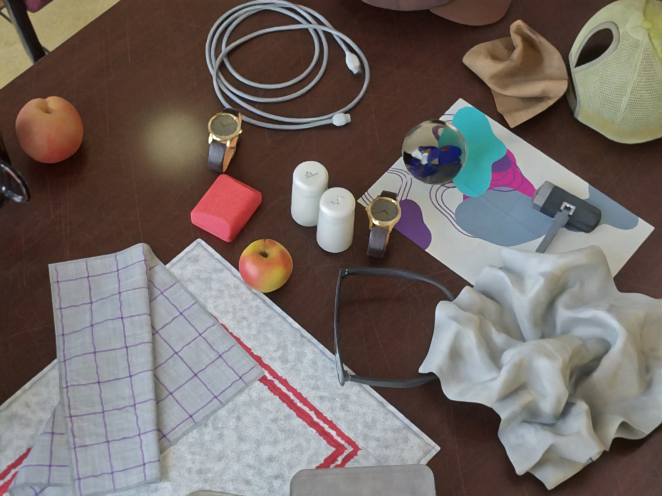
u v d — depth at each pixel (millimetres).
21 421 1311
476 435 1327
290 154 1505
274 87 1552
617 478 1308
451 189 1487
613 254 1449
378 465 1301
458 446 1320
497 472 1307
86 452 1293
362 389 1345
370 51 1592
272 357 1361
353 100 1551
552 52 1563
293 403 1334
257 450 1305
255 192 1447
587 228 1453
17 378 1341
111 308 1371
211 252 1426
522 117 1514
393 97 1556
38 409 1319
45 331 1371
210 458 1298
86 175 1479
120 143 1504
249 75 1565
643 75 1589
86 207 1456
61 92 1540
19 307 1385
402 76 1573
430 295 1413
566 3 1647
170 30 1598
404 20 1621
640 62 1448
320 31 1599
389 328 1389
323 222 1387
